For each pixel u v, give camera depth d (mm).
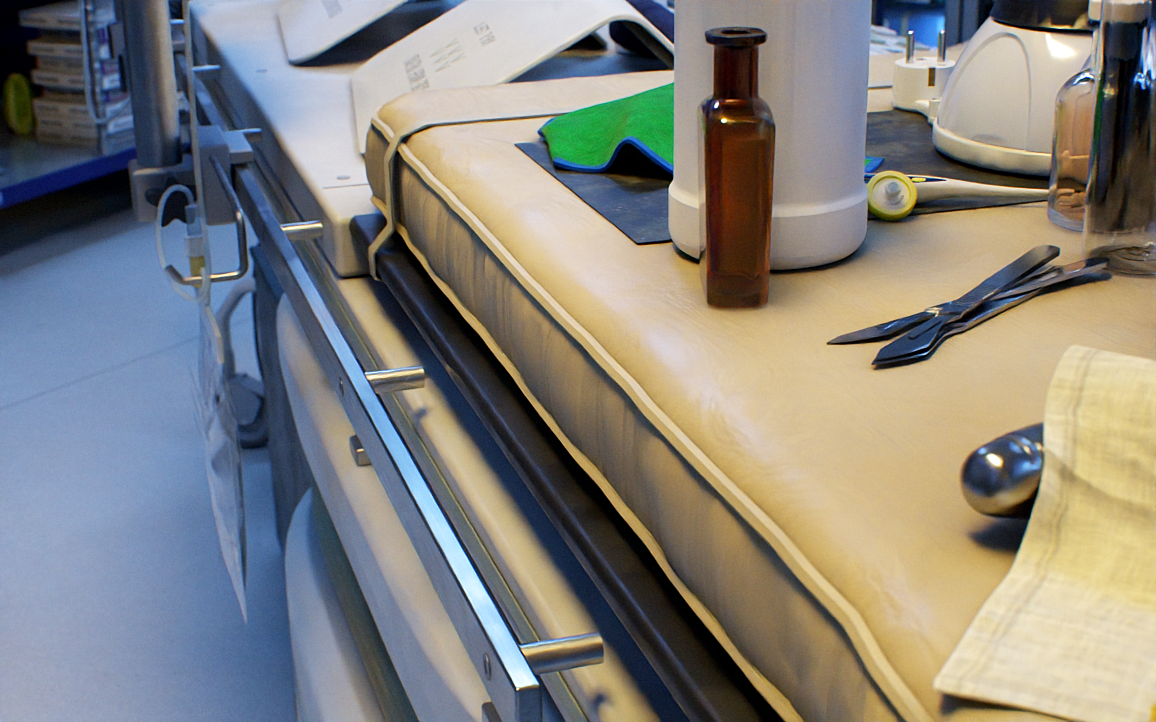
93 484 2731
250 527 2574
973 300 707
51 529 2581
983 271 766
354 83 1549
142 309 3539
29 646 2255
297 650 1467
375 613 1130
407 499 773
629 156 952
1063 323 700
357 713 1275
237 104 1642
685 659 610
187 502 2661
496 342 870
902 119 1045
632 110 961
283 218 1399
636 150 947
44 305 3577
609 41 1752
